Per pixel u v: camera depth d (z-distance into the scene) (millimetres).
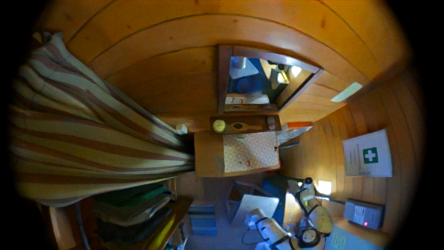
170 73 306
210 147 994
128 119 378
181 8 112
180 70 302
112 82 257
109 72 209
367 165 196
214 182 1672
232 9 123
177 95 439
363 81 174
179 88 393
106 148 200
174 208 1145
